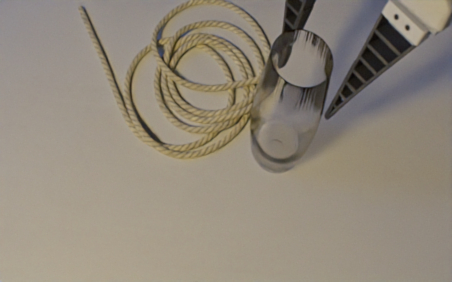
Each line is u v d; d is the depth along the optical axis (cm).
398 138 53.9
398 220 49.7
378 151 53.0
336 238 48.6
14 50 56.3
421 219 49.9
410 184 51.5
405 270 47.5
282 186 50.7
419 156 53.0
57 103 53.5
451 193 51.3
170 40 56.0
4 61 55.5
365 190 51.0
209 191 50.1
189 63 56.6
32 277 45.2
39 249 46.4
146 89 54.8
